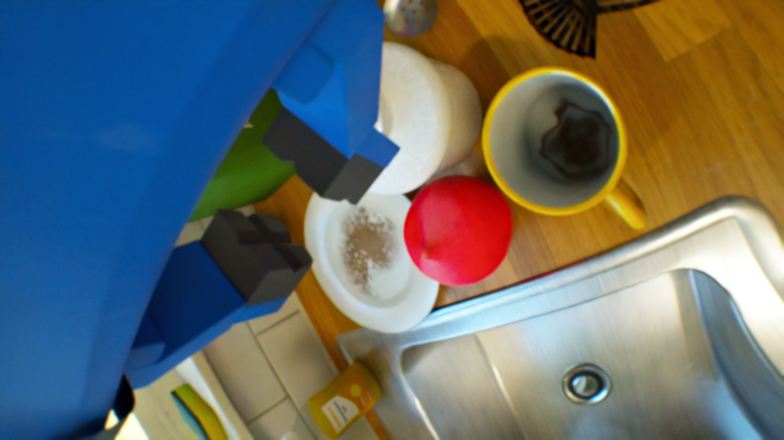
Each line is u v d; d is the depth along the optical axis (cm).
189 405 39.8
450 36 27.5
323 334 51.4
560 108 23.4
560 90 23.0
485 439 47.9
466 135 25.9
